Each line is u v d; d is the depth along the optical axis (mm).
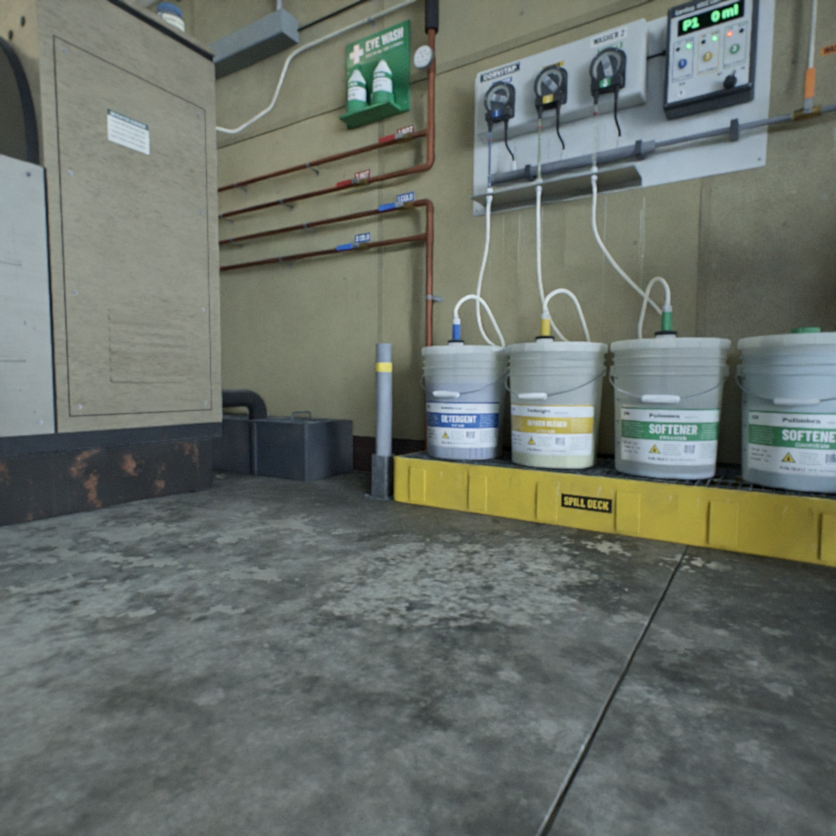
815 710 694
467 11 2058
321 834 499
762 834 503
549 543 1396
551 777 572
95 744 620
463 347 1780
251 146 2711
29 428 1540
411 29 2190
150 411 1836
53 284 1575
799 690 738
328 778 568
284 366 2675
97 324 1680
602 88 1702
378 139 2301
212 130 1991
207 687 734
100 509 1733
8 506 1506
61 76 1570
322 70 2444
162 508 1750
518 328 2020
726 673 779
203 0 2836
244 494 1971
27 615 956
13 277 1493
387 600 1027
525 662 804
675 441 1466
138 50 1753
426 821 514
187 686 736
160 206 1835
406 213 2251
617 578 1151
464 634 891
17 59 1571
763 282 1608
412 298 2259
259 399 2460
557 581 1131
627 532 1467
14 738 630
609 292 1841
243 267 2710
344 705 695
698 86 1587
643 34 1667
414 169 2144
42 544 1364
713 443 1491
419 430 2277
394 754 605
